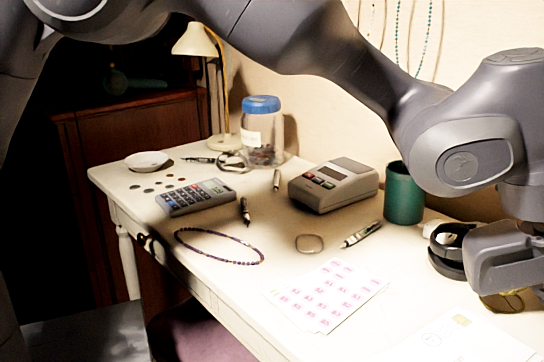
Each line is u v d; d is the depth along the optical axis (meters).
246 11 0.418
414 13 0.830
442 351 0.541
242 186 1.011
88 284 1.463
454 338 0.560
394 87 0.560
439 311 0.616
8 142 0.514
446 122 0.462
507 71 0.441
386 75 0.552
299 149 1.198
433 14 0.801
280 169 1.096
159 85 1.400
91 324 0.820
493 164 0.456
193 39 1.033
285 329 0.592
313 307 0.625
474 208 0.839
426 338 0.561
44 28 0.451
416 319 0.602
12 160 2.166
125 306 0.864
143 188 1.015
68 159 1.257
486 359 0.528
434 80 0.834
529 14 0.681
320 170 0.947
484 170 0.459
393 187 0.812
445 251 0.665
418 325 0.592
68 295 1.893
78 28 0.379
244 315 0.636
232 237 0.799
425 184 0.487
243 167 1.115
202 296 0.845
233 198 0.938
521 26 0.694
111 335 0.793
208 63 1.445
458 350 0.542
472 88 0.464
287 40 0.429
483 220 0.831
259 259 0.743
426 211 0.880
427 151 0.467
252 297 0.654
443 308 0.621
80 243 1.386
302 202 0.909
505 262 0.545
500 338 0.558
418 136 0.475
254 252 0.763
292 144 1.215
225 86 1.203
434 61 0.824
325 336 0.578
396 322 0.598
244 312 0.634
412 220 0.824
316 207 0.873
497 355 0.533
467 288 0.659
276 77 1.193
